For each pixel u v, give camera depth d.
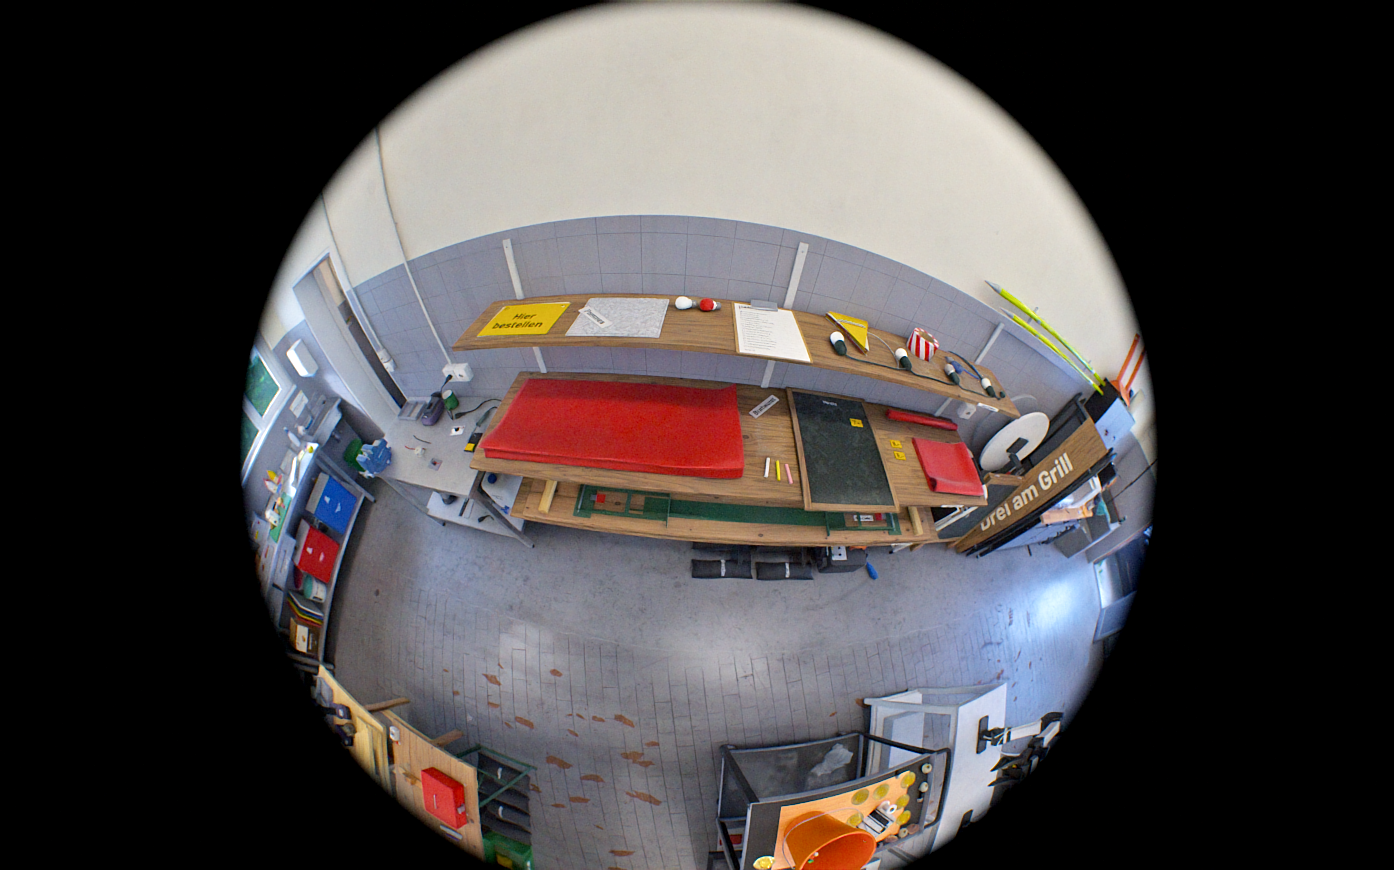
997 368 1.021
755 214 0.747
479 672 1.280
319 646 0.717
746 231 0.792
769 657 1.553
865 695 1.373
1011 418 1.239
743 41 0.263
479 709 1.129
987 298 0.771
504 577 1.682
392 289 0.815
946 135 0.345
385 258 0.680
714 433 1.082
